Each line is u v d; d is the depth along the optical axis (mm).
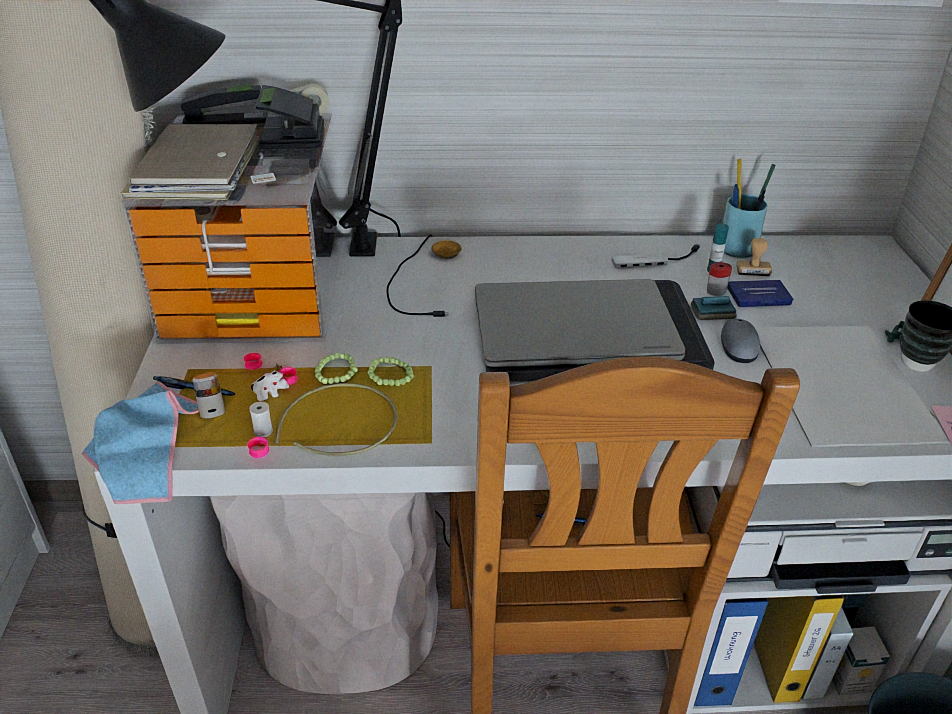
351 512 1419
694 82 1570
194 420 1257
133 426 1199
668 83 1569
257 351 1396
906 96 1601
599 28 1504
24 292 1767
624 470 1103
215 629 1596
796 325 1484
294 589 1521
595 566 1239
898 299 1558
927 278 1620
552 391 993
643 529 1470
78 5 1212
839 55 1550
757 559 1412
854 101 1603
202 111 1477
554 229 1739
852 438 1246
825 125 1630
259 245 1306
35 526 1919
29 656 1757
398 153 1627
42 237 1358
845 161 1676
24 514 1870
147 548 1266
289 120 1431
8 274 1740
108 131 1302
